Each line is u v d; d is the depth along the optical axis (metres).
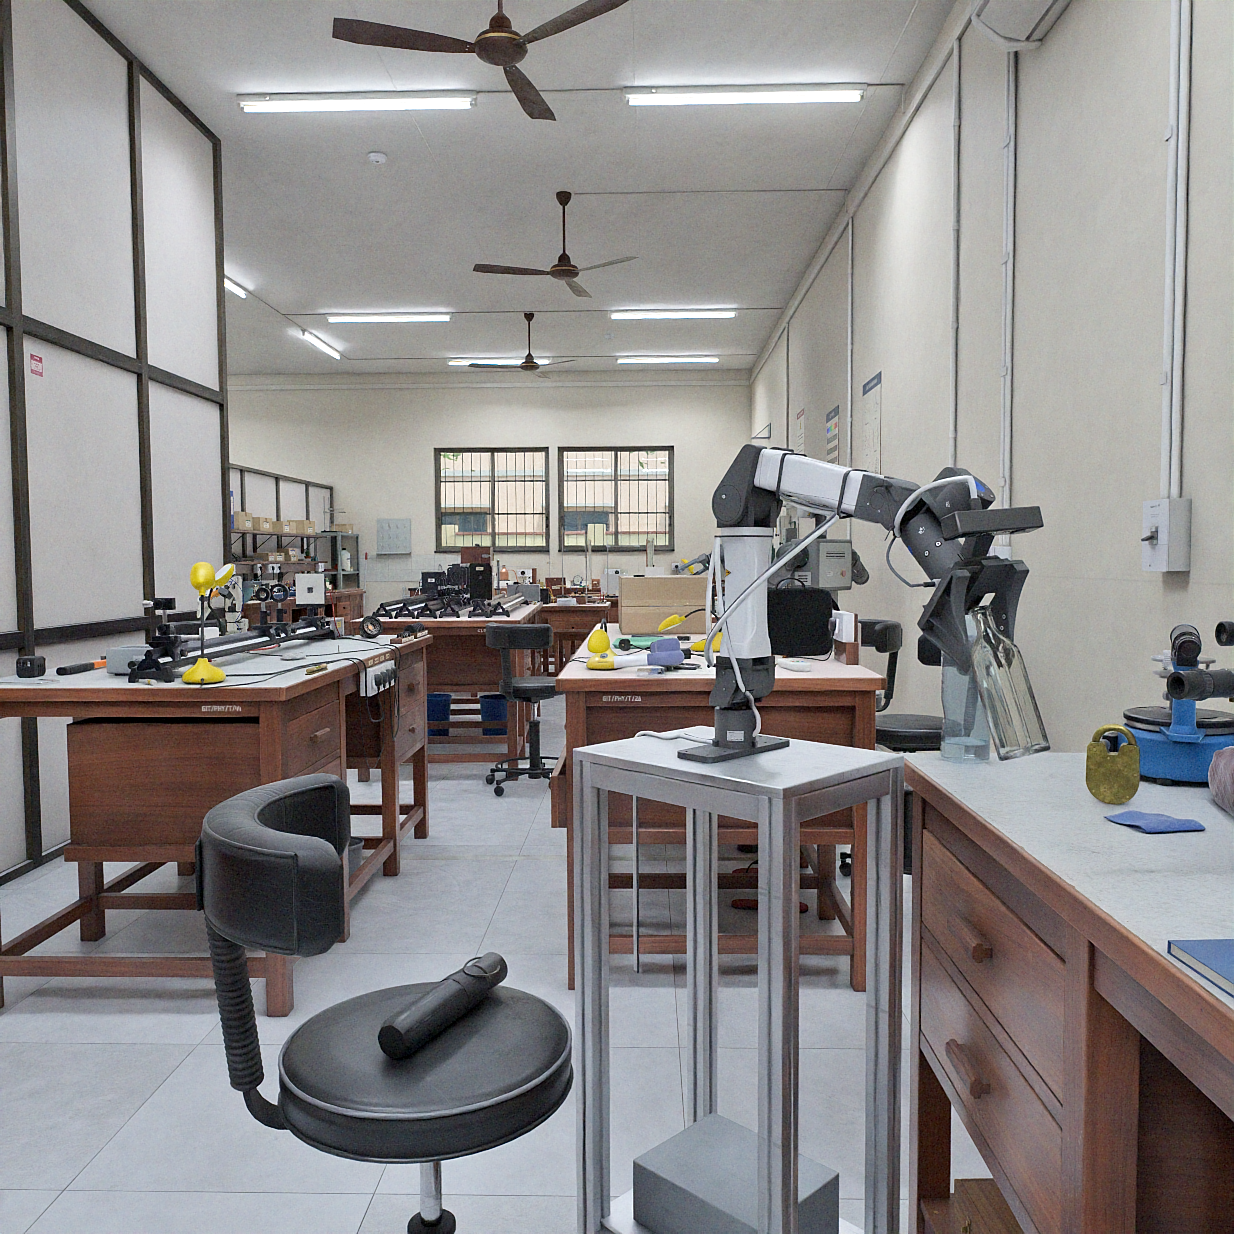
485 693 9.338
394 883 3.862
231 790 2.746
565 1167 2.051
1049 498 3.463
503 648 5.183
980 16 3.482
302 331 10.699
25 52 4.071
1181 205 2.566
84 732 2.748
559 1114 2.248
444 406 13.258
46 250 4.210
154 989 2.916
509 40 3.740
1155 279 2.737
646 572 6.643
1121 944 0.900
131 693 2.672
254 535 10.673
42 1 4.187
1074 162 3.248
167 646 2.851
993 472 4.019
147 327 5.064
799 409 9.062
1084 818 1.282
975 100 4.215
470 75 5.122
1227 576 2.404
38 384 4.151
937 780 1.505
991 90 4.020
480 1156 2.091
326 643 4.063
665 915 3.499
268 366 12.754
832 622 3.215
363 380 13.268
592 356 12.224
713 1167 1.623
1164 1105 1.075
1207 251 2.483
